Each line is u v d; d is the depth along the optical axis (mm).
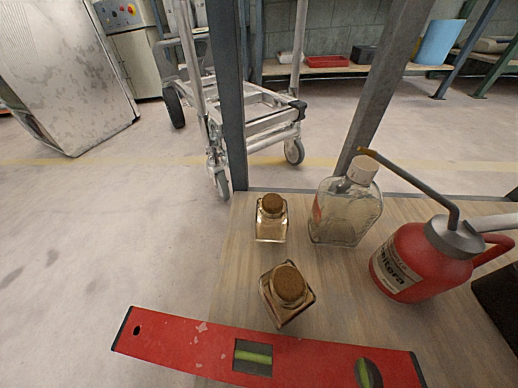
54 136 933
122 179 844
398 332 204
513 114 926
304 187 678
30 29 748
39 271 533
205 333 210
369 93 358
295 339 197
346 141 467
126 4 1184
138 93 1649
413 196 370
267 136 622
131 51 1401
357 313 224
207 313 415
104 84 1092
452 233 159
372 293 238
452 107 1050
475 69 1441
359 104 400
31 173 1001
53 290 485
